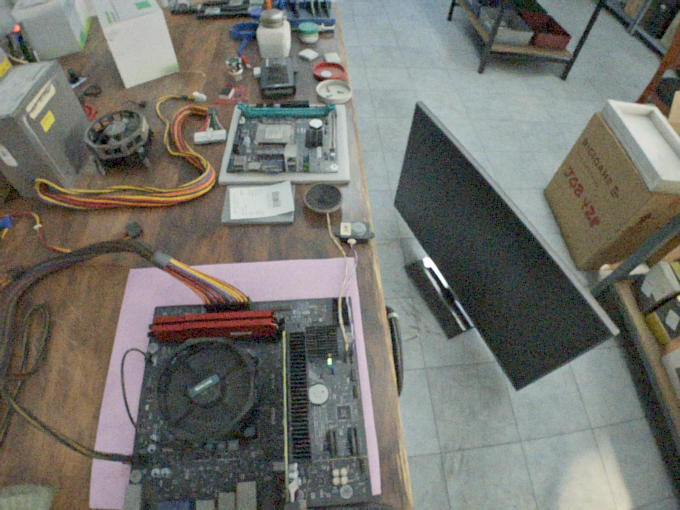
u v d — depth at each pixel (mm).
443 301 1506
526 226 970
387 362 415
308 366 392
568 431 1258
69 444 259
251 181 543
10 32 587
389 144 2038
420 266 1592
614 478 1169
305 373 317
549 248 932
